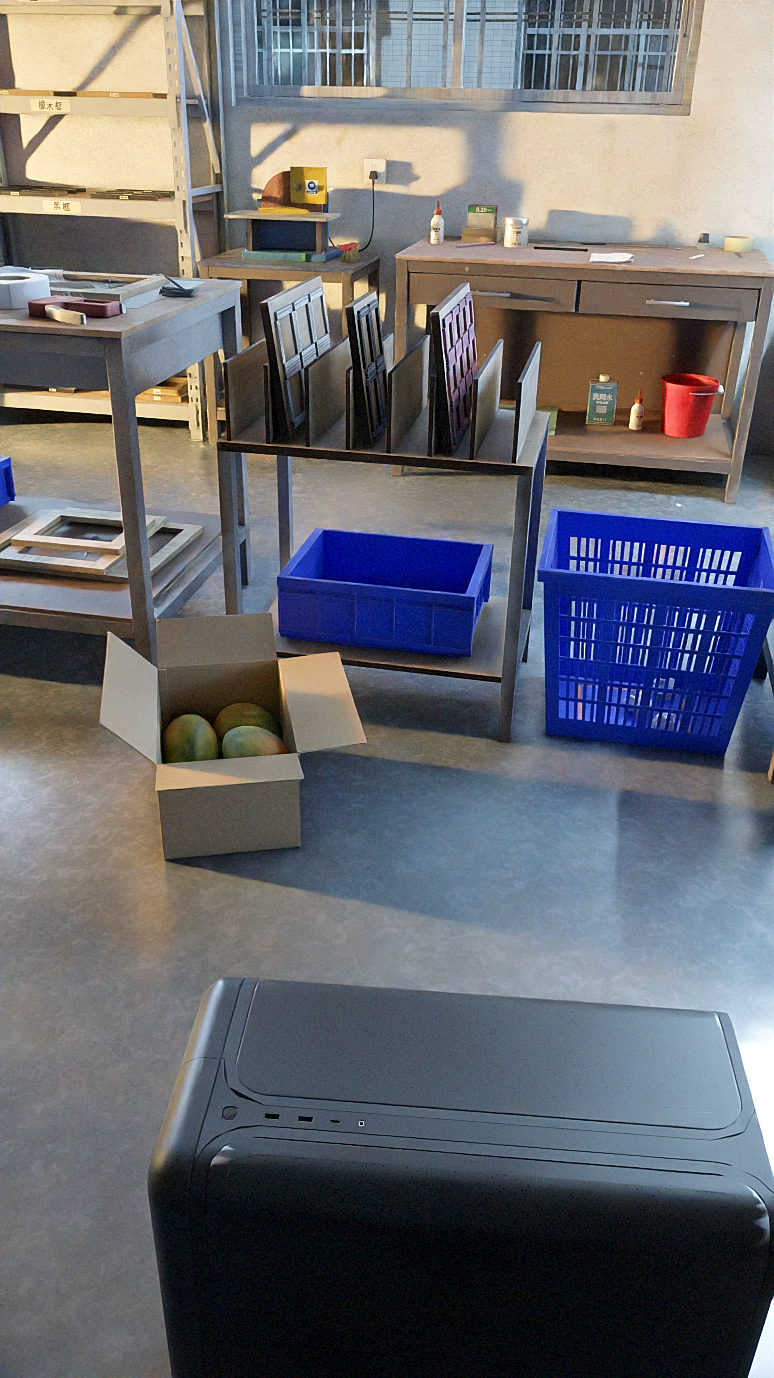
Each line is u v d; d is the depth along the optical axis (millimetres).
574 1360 923
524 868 2026
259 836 2037
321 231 4133
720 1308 874
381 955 1812
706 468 3906
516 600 2261
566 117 4114
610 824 2156
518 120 4153
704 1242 844
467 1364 938
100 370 2369
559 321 4425
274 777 1849
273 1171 874
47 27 4354
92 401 4566
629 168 4148
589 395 4231
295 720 2069
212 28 4218
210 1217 871
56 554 2843
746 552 2505
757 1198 857
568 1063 974
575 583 2229
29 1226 1365
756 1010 1717
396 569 2695
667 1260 851
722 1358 905
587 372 4494
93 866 2007
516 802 2219
